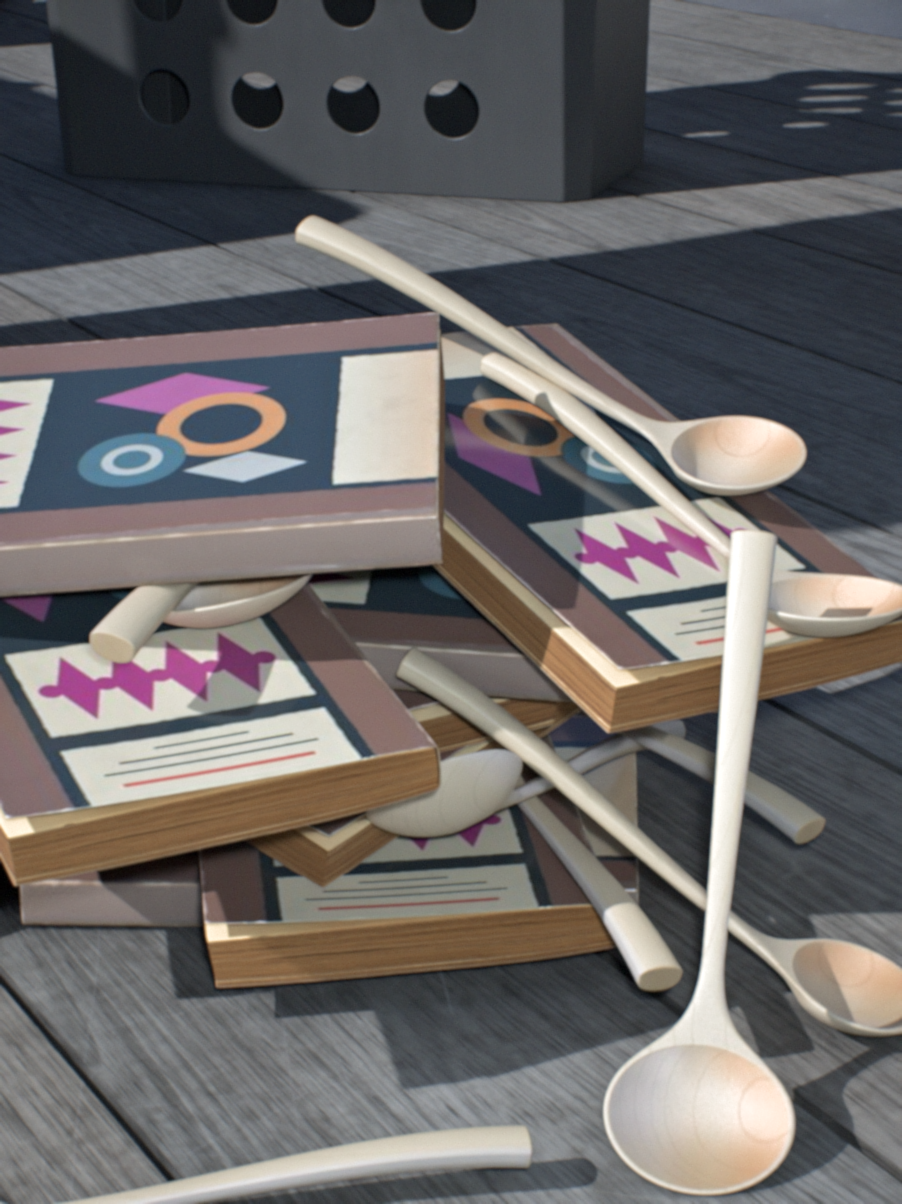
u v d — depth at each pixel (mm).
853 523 1023
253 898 656
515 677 664
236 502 618
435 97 1797
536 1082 628
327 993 672
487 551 644
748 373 1236
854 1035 646
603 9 1603
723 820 612
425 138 1641
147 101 1863
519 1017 658
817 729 835
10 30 2435
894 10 2418
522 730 655
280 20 1645
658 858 653
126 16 1682
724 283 1412
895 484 1069
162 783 577
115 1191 587
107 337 1326
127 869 709
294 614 649
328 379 669
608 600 636
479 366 743
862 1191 581
